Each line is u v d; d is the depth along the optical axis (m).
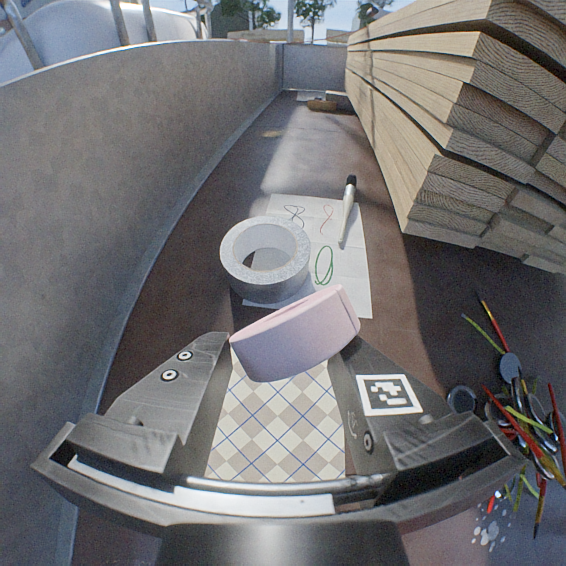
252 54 0.543
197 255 0.322
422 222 0.240
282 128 0.613
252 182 0.427
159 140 0.290
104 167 0.200
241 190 0.411
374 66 0.345
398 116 0.247
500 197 0.180
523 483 0.126
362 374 0.083
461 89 0.111
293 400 0.216
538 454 0.101
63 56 0.170
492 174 0.165
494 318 0.266
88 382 0.207
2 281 0.099
